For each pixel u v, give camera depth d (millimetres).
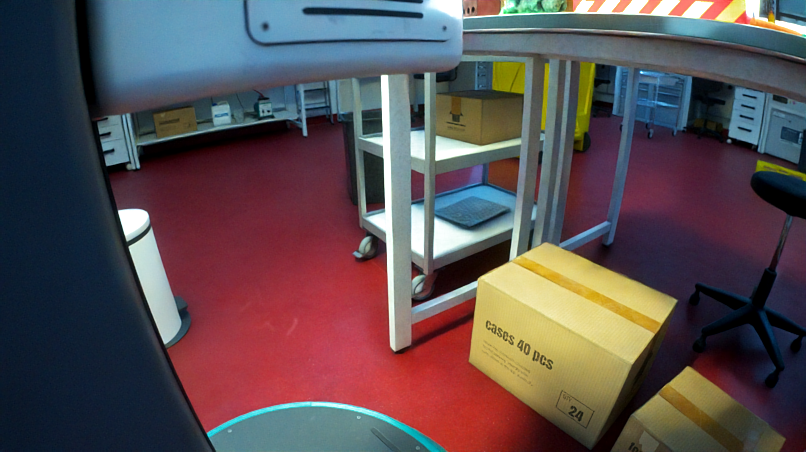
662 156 3278
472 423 898
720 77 618
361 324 1286
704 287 1186
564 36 449
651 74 3831
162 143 3907
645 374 883
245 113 4237
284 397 989
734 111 3844
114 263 98
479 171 2813
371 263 1657
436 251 1382
